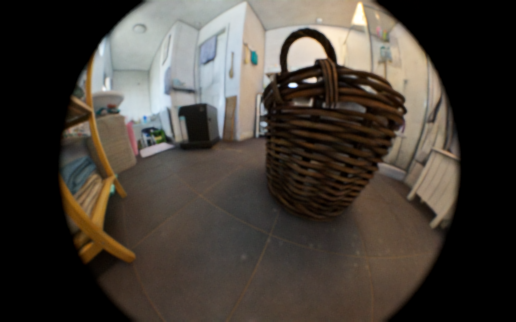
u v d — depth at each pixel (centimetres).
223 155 78.4
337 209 25.5
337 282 9.2
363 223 21.4
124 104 92.3
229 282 11.6
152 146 107.2
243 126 135.3
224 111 117.1
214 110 99.5
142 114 154.0
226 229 23.6
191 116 76.3
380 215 21.7
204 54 88.7
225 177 48.4
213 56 89.0
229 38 67.5
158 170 48.3
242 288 10.8
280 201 33.8
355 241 16.9
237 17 44.8
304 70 11.6
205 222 24.5
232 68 90.4
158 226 18.5
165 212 23.8
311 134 16.4
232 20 48.8
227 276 12.7
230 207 31.2
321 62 8.5
